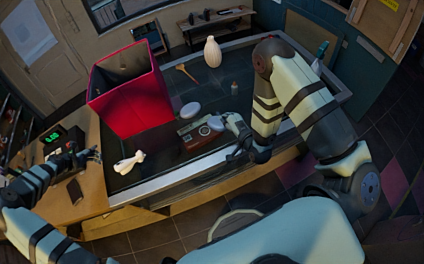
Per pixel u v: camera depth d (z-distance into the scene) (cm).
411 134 143.2
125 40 226.5
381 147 146.7
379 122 162.5
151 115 71.9
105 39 208.8
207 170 67.9
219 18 223.9
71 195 63.2
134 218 136.2
